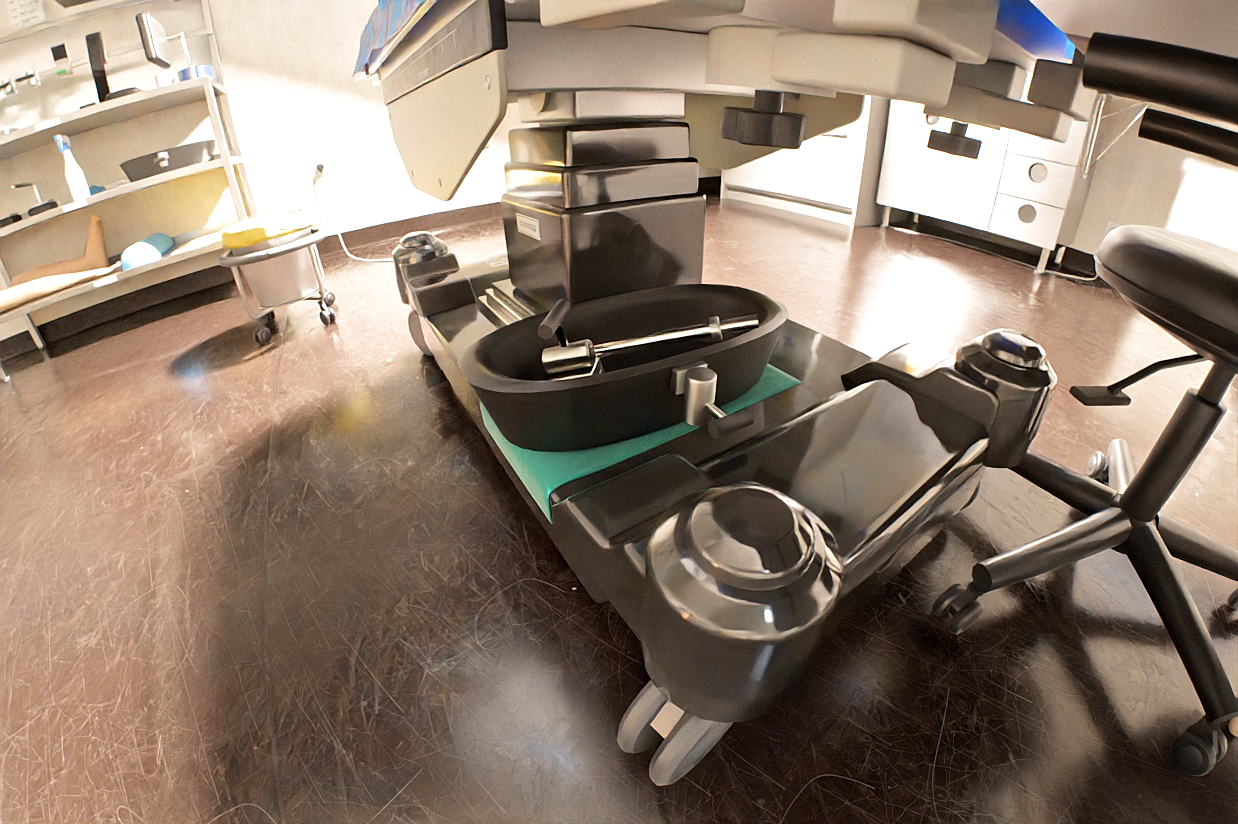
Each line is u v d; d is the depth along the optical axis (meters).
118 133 1.453
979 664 0.437
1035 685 0.401
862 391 0.541
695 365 0.493
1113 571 0.500
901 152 2.012
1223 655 0.353
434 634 0.523
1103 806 0.279
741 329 0.506
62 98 1.246
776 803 0.356
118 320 1.745
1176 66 0.095
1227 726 0.286
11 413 1.038
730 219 2.409
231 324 1.489
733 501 0.275
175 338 1.432
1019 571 0.433
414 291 0.903
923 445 0.449
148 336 1.489
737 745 0.406
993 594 0.510
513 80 0.420
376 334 1.292
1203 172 1.178
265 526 0.669
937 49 0.166
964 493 0.487
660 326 0.684
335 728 0.419
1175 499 0.587
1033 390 0.430
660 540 0.288
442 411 0.935
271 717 0.421
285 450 0.839
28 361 1.438
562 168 0.579
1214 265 0.248
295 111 1.843
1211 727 0.258
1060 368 0.998
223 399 1.023
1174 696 0.338
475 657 0.499
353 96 1.948
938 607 0.481
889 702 0.422
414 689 0.463
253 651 0.487
